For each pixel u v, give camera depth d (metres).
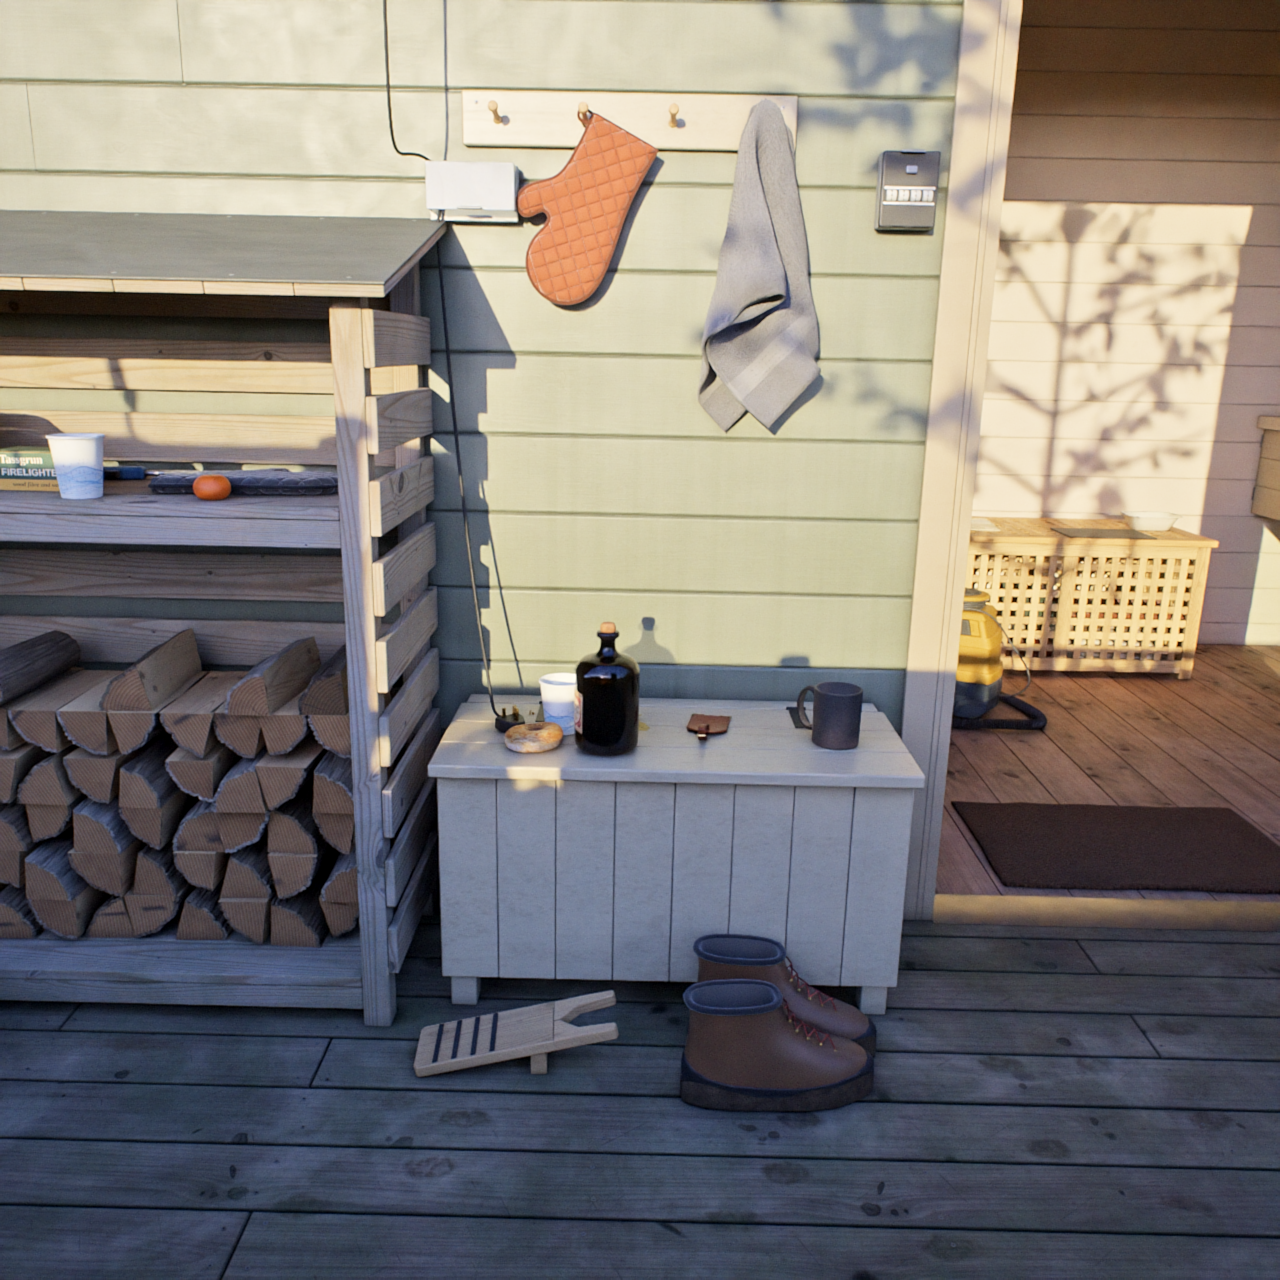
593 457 2.021
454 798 1.803
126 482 1.872
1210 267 4.103
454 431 1.924
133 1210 1.446
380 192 1.910
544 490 2.038
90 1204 1.457
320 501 1.694
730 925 1.856
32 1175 1.503
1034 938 2.177
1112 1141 1.612
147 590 2.074
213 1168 1.523
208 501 1.669
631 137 1.832
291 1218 1.439
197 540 1.643
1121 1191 1.515
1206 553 3.848
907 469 2.020
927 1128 1.631
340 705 1.818
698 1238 1.420
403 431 1.764
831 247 1.924
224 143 1.892
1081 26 3.905
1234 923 2.234
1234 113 3.969
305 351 1.959
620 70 1.856
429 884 2.071
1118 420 4.249
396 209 1.916
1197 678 3.980
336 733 1.829
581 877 1.836
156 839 1.873
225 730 1.832
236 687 1.802
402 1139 1.586
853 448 2.012
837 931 1.856
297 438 1.998
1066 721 3.477
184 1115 1.627
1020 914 2.251
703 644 2.108
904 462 2.017
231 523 1.635
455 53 1.853
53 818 1.879
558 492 2.038
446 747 1.845
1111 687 3.849
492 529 2.057
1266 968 2.082
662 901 1.846
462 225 1.922
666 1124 1.629
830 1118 1.648
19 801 1.861
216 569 2.062
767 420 1.905
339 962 1.868
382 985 1.825
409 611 1.872
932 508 2.020
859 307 1.949
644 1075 1.737
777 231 1.828
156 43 1.855
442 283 1.885
